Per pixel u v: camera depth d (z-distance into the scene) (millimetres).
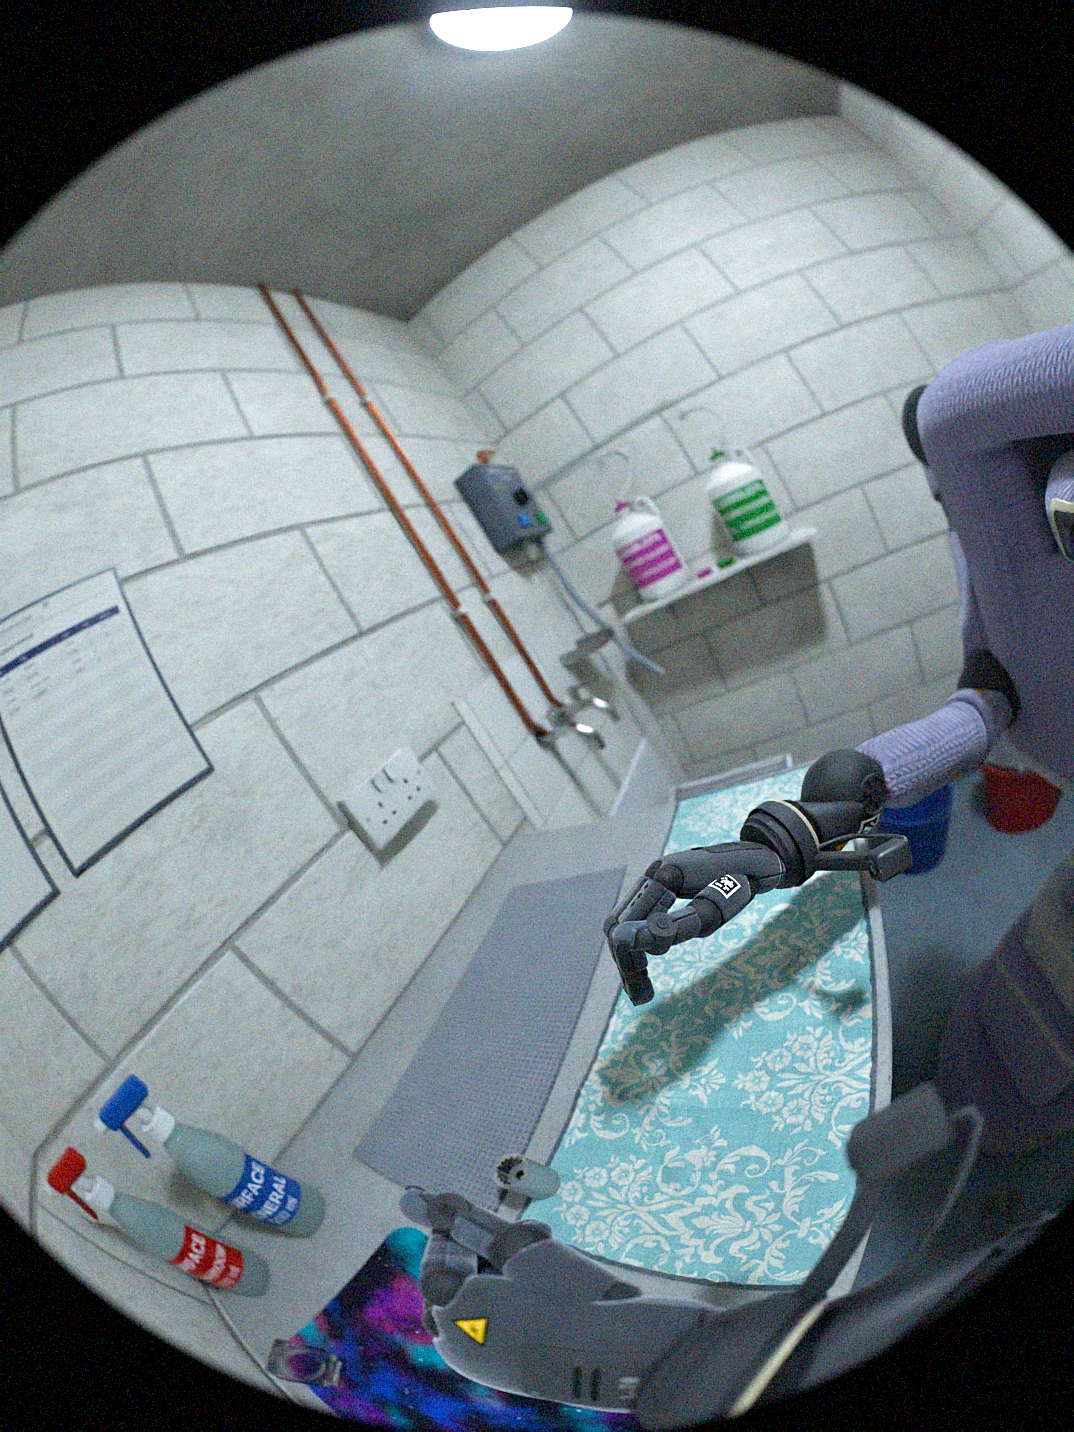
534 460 1287
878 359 681
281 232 457
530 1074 326
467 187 560
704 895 229
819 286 629
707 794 588
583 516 1323
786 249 593
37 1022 156
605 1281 52
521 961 486
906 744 267
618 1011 352
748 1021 270
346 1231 188
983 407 142
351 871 545
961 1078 365
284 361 662
